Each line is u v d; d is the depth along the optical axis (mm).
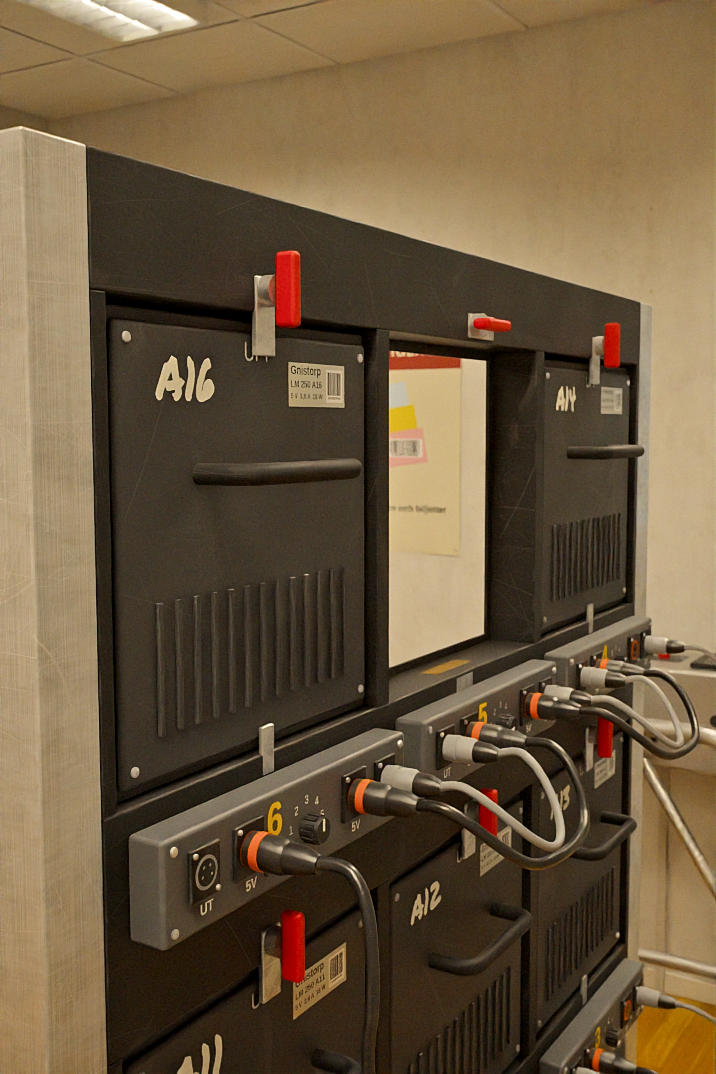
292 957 680
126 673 581
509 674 951
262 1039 698
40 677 527
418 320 814
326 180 3652
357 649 772
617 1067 1099
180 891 581
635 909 1311
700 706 2899
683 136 3073
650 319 1258
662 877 3245
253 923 678
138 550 584
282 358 683
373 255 758
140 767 593
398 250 786
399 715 817
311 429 713
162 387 594
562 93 3234
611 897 1249
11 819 541
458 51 3385
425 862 877
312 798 681
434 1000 894
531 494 1010
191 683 625
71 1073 555
